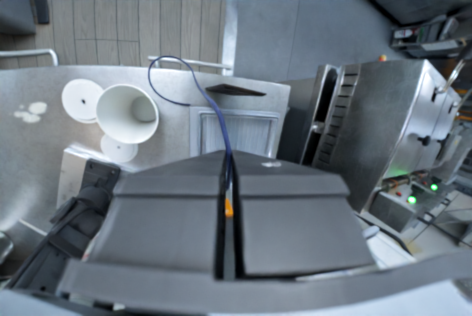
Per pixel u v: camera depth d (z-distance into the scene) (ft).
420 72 0.830
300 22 3.726
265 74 4.075
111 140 1.048
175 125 1.181
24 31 1.944
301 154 1.959
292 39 3.870
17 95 0.749
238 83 1.192
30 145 0.893
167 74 1.018
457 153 3.070
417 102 0.923
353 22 4.131
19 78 0.718
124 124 0.862
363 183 1.314
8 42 2.063
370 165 1.251
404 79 0.940
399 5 3.439
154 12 2.793
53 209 1.125
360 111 1.304
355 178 1.387
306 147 1.893
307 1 3.522
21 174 0.934
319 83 1.614
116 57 2.930
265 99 1.319
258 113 1.285
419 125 1.071
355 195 1.389
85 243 0.713
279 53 3.937
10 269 1.066
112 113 0.769
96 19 2.513
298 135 2.009
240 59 3.722
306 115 1.853
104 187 1.107
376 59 5.021
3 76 0.673
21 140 0.857
